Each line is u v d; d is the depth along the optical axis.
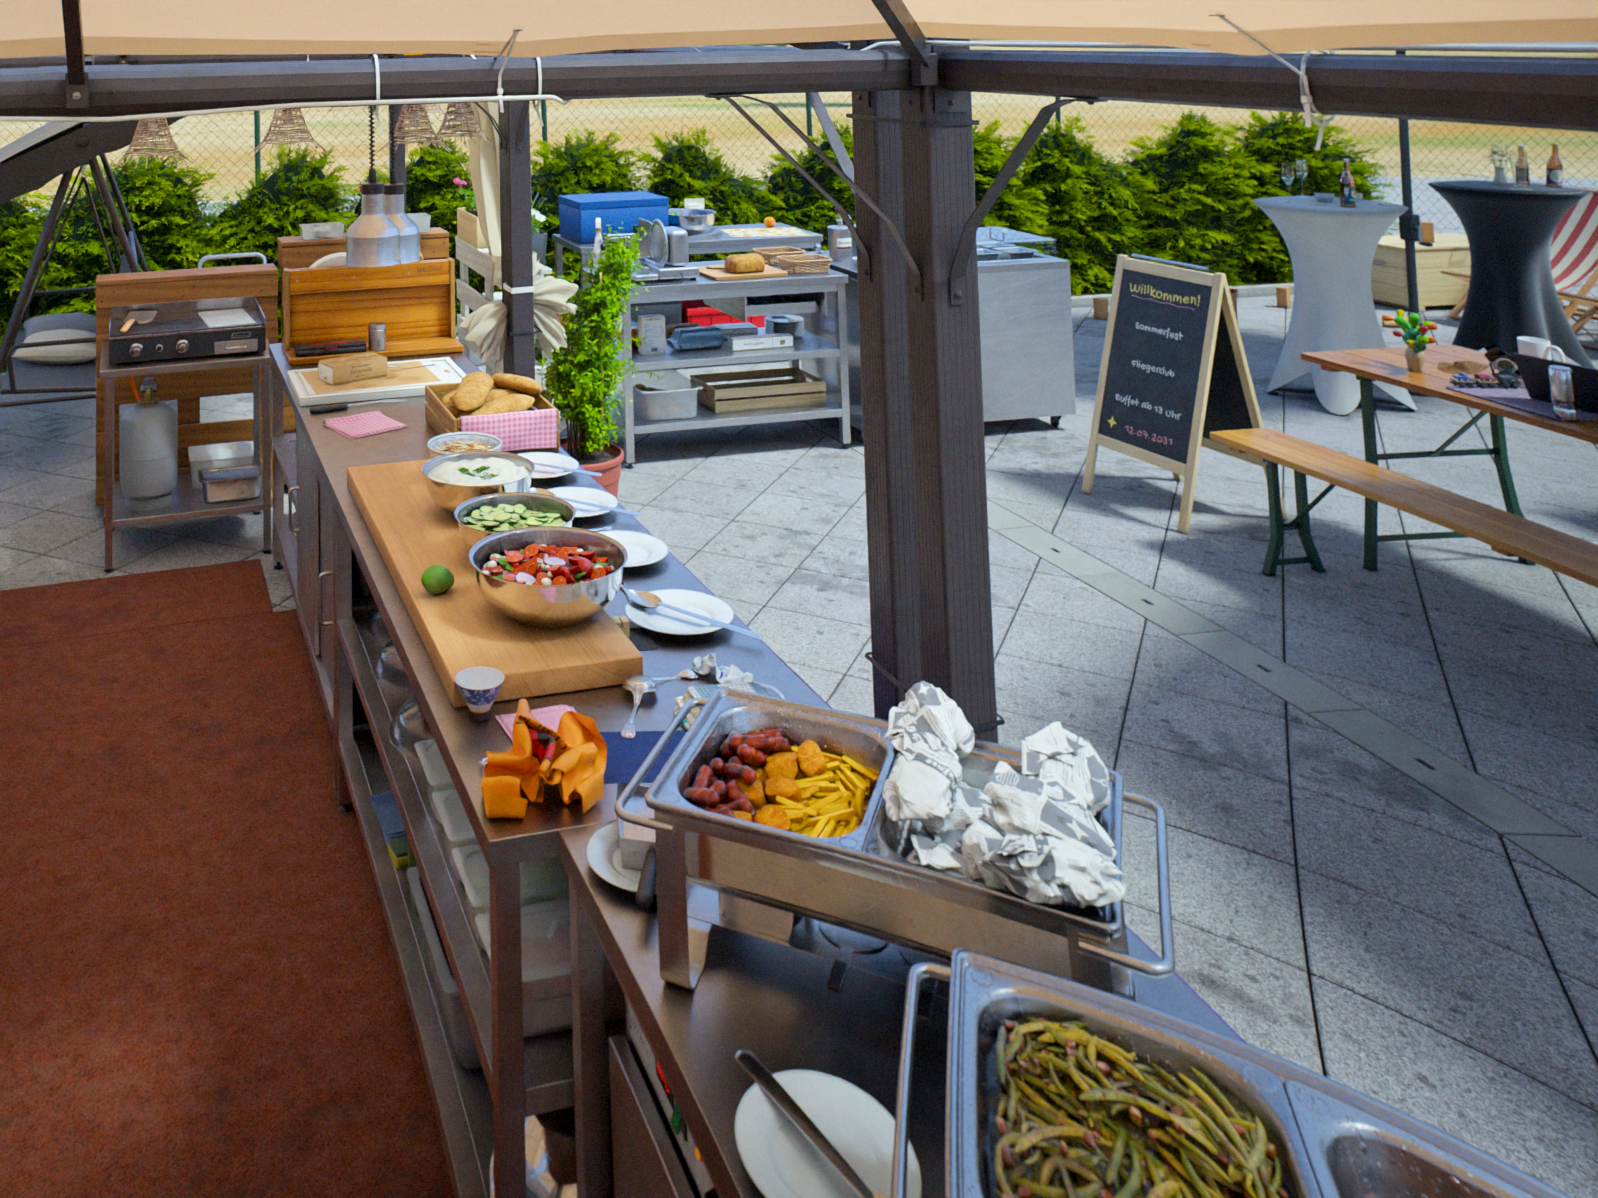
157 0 1.997
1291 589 5.370
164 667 4.796
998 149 10.773
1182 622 5.064
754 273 7.052
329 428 4.464
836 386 7.340
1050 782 1.836
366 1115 2.888
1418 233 8.347
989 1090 1.480
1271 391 8.095
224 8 2.029
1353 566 5.608
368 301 5.568
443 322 5.639
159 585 5.500
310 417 4.596
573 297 6.130
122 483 5.799
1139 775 4.074
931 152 2.454
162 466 5.787
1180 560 5.635
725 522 6.066
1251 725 4.371
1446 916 3.623
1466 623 5.163
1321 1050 3.190
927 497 2.480
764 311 7.093
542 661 2.696
